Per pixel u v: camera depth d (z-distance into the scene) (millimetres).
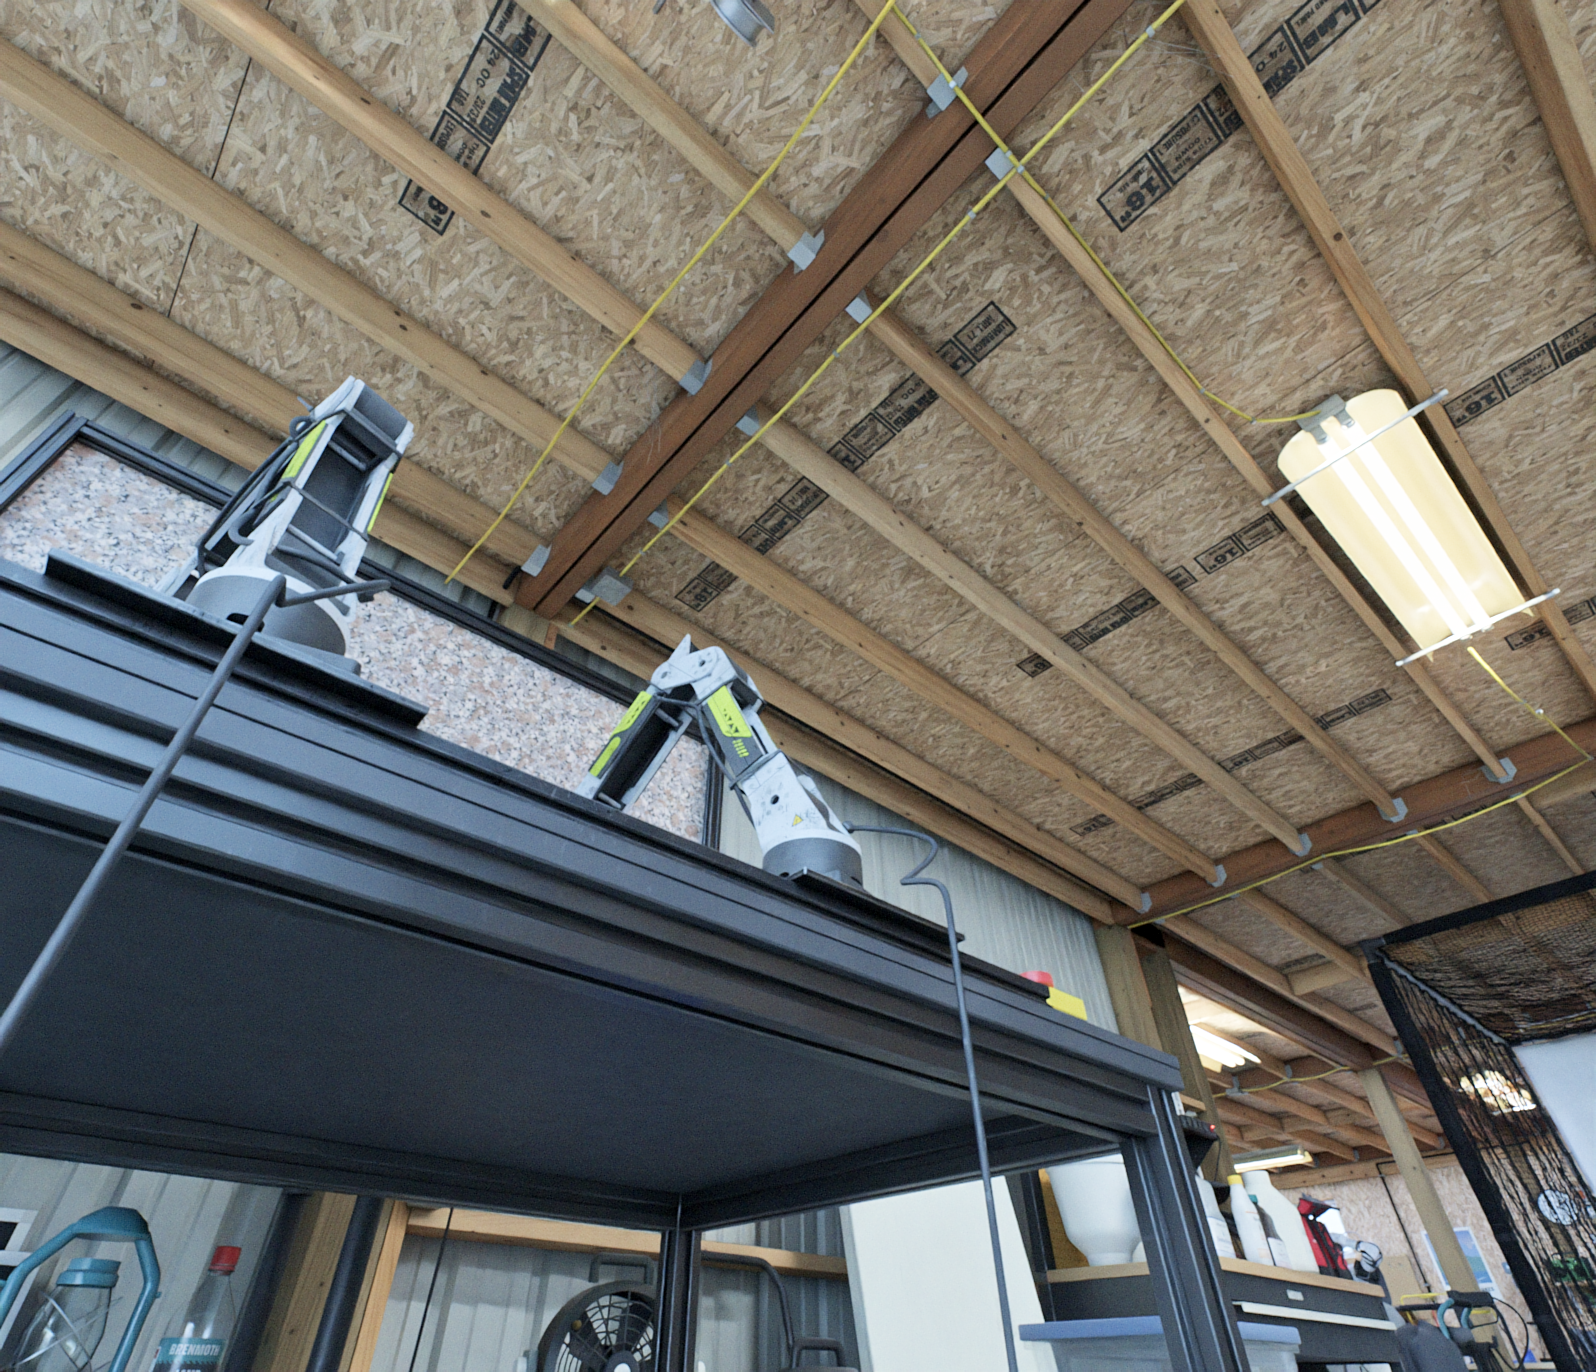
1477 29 1702
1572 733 3422
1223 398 2333
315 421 739
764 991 554
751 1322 2219
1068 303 2133
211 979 623
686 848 575
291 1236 1463
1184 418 2381
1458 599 2819
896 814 3916
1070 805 3937
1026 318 2163
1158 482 2550
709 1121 936
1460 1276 5546
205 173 1917
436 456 2492
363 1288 1595
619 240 2023
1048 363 2257
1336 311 2145
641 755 1059
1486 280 2083
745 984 559
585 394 2164
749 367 2123
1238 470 2513
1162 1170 764
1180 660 3160
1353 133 1843
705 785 1843
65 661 373
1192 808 3950
